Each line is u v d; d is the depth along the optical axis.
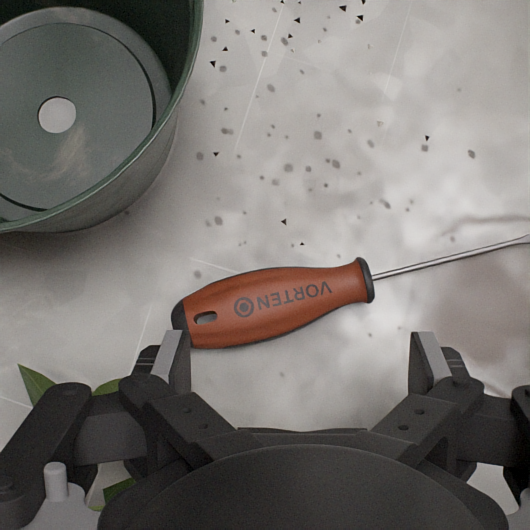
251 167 0.348
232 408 0.337
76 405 0.214
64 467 0.186
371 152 0.349
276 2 0.356
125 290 0.342
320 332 0.341
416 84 0.352
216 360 0.339
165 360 0.244
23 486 0.178
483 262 0.344
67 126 0.349
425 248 0.345
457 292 0.343
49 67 0.349
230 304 0.316
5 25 0.353
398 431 0.190
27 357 0.339
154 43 0.345
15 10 0.349
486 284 0.343
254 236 0.345
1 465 0.186
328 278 0.322
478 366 0.339
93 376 0.338
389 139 0.349
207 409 0.201
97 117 0.347
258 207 0.346
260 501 0.128
